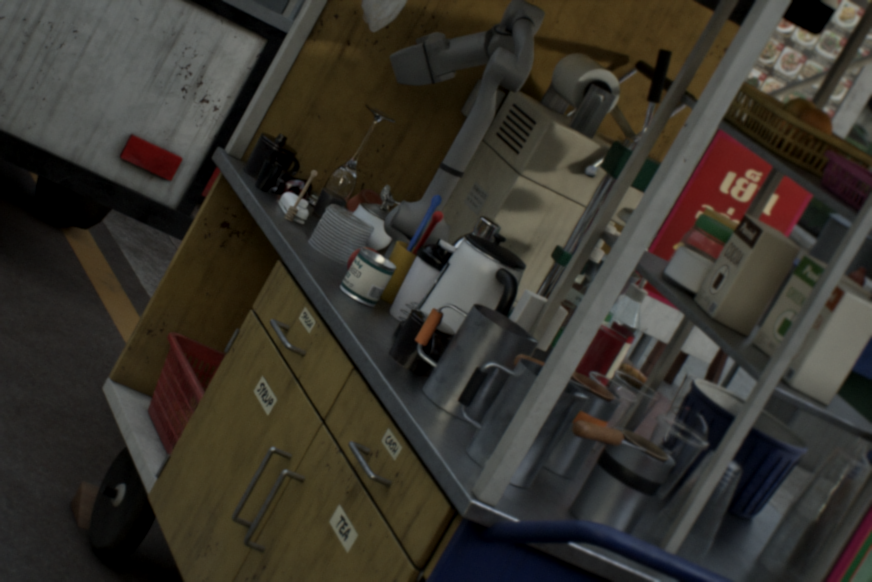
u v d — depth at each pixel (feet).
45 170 20.920
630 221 11.016
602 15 16.565
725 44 16.874
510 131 16.159
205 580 13.533
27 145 20.805
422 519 11.564
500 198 15.877
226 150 16.217
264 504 12.925
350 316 13.467
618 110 16.100
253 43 21.094
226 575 13.309
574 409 11.857
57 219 23.743
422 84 15.798
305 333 13.725
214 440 14.261
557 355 11.100
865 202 11.475
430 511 11.526
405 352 12.971
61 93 20.800
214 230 16.326
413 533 11.586
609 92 15.926
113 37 20.755
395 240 14.935
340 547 12.214
